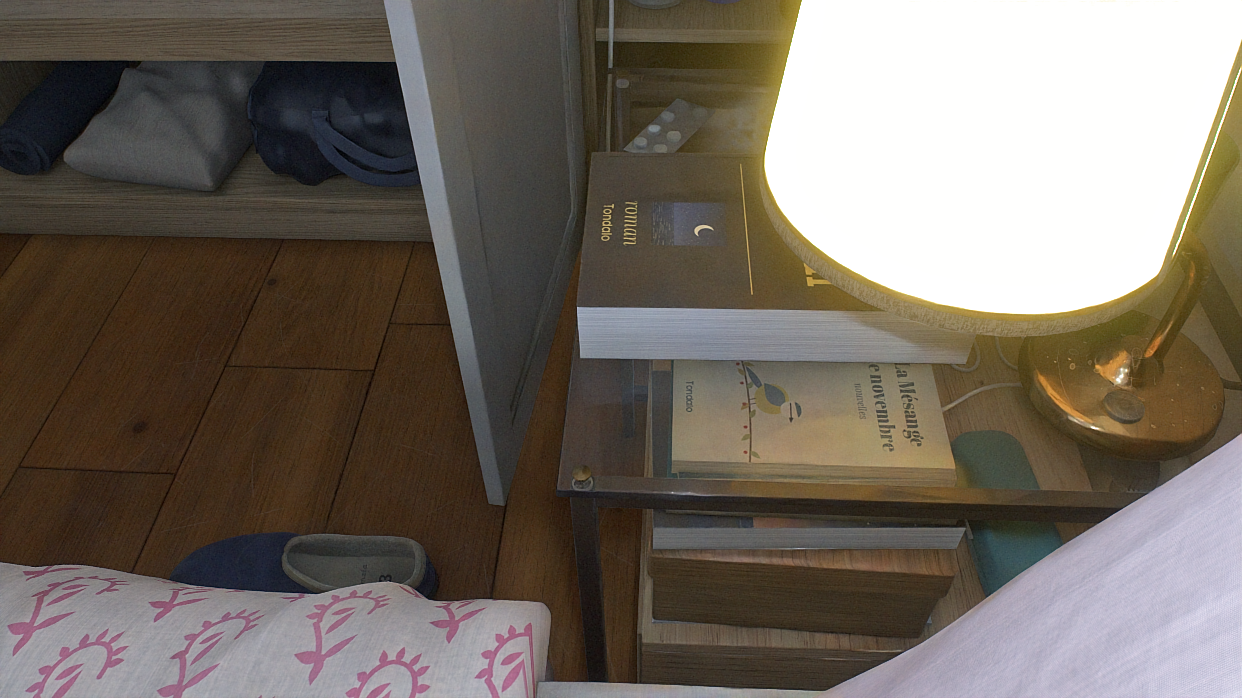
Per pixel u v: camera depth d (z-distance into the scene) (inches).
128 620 16.53
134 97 54.07
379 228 55.48
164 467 44.92
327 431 46.32
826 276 16.26
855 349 22.15
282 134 51.70
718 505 20.51
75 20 47.03
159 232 56.61
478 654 15.40
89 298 53.24
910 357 22.29
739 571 25.05
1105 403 20.35
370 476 44.41
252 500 43.55
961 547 29.44
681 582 26.04
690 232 23.21
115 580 18.31
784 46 58.68
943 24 12.69
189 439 46.08
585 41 45.52
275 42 47.43
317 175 53.60
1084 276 14.63
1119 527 6.68
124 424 46.80
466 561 41.19
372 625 16.13
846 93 14.43
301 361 49.60
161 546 41.89
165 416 47.12
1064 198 13.63
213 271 54.66
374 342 50.48
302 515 42.95
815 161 15.57
